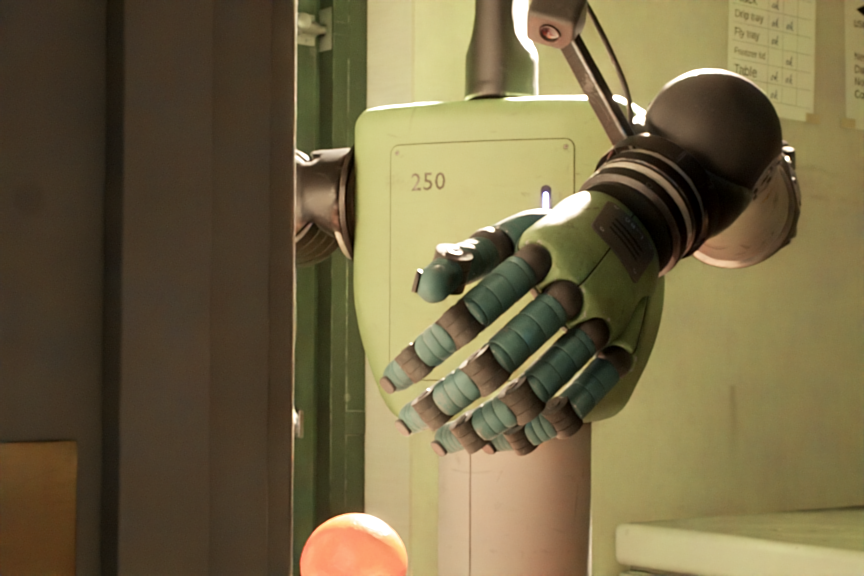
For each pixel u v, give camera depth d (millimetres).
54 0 489
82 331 492
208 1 506
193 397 500
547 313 722
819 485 2828
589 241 752
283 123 542
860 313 2901
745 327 2729
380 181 1592
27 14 484
